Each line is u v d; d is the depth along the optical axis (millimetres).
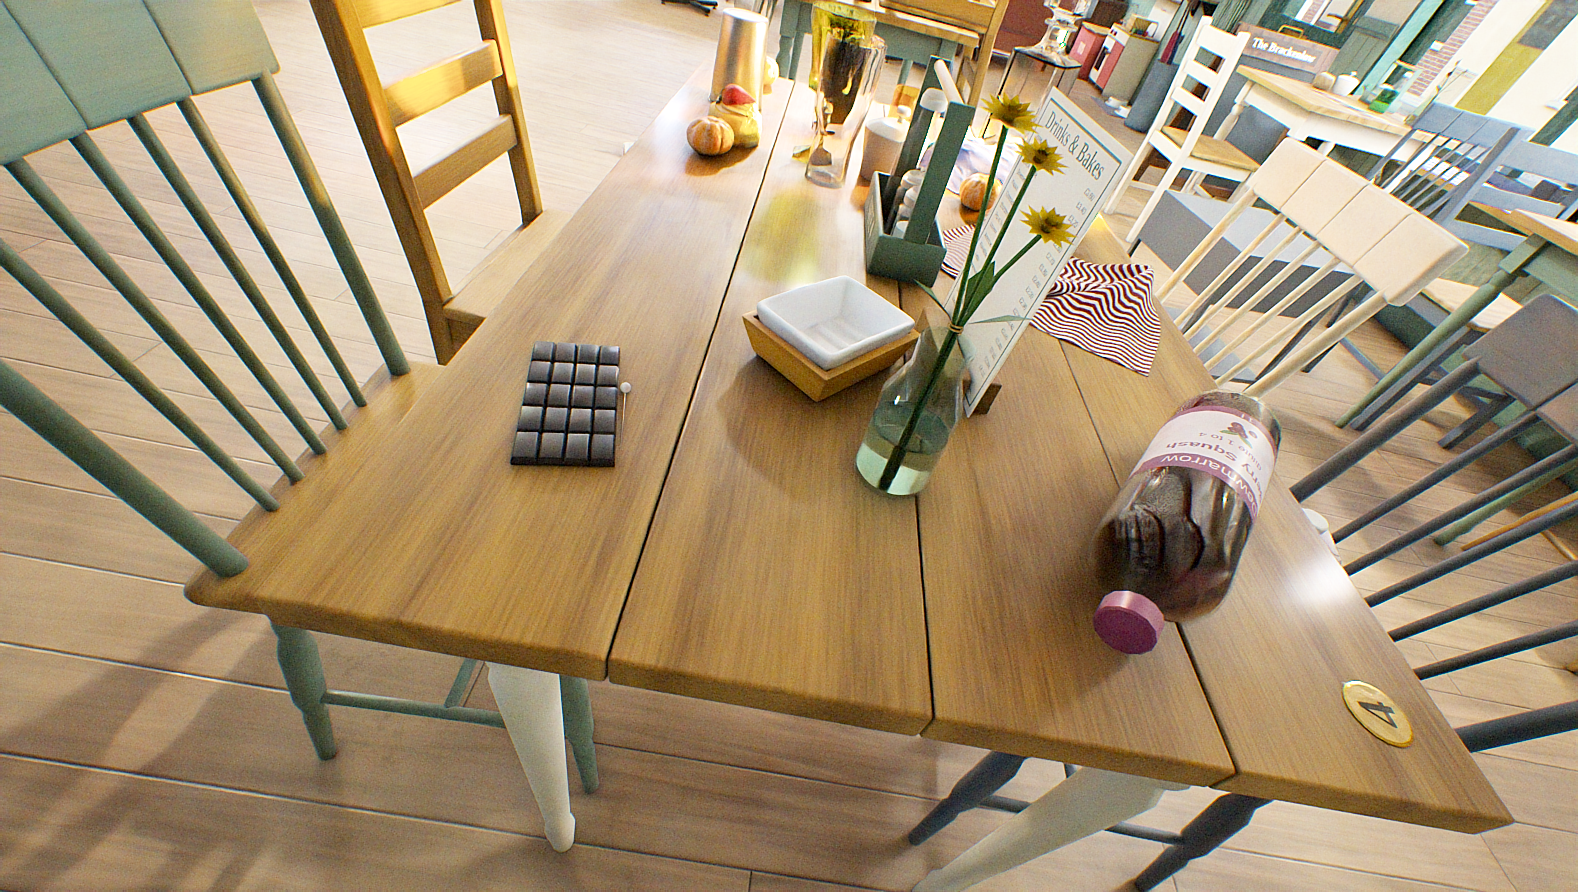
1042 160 310
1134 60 5704
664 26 4386
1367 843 1124
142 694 908
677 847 907
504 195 2186
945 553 406
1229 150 2995
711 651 325
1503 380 681
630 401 449
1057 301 689
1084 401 575
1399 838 1144
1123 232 3232
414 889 815
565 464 393
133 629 967
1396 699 395
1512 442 2402
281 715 925
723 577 359
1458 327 1894
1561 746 1376
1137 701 356
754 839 934
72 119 465
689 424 444
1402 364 2020
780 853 928
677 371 484
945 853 973
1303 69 3292
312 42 2842
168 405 547
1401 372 2026
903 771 1049
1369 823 1153
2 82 422
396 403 796
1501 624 1628
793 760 1026
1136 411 578
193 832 811
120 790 826
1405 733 376
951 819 894
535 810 904
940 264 652
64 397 1239
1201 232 1753
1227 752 345
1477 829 360
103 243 1587
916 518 425
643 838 906
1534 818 1232
